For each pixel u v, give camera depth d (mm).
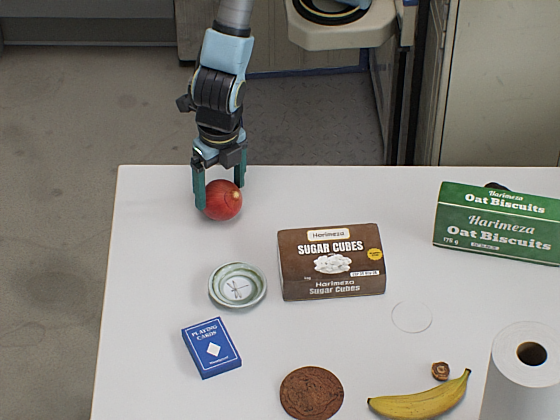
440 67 2550
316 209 2502
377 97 3389
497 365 2014
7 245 3406
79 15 3687
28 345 3222
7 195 3507
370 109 3469
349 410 2238
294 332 2333
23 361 3194
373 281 2352
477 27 2465
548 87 2590
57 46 3846
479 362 2296
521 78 2567
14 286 3328
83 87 3747
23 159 3583
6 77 3770
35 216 3464
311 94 3502
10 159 3583
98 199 3499
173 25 3797
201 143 2337
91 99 3719
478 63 2529
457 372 2284
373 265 2354
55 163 3575
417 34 2648
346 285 2352
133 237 2461
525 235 2376
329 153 3376
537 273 2412
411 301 2374
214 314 2356
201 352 2284
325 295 2367
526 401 2019
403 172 2558
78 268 3362
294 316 2354
